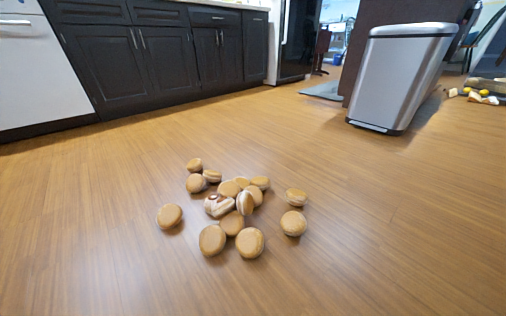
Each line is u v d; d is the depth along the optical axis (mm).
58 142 1211
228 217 605
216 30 1754
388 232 606
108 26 1247
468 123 1353
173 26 1519
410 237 590
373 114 1232
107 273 514
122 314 435
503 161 937
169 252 562
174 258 546
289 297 458
